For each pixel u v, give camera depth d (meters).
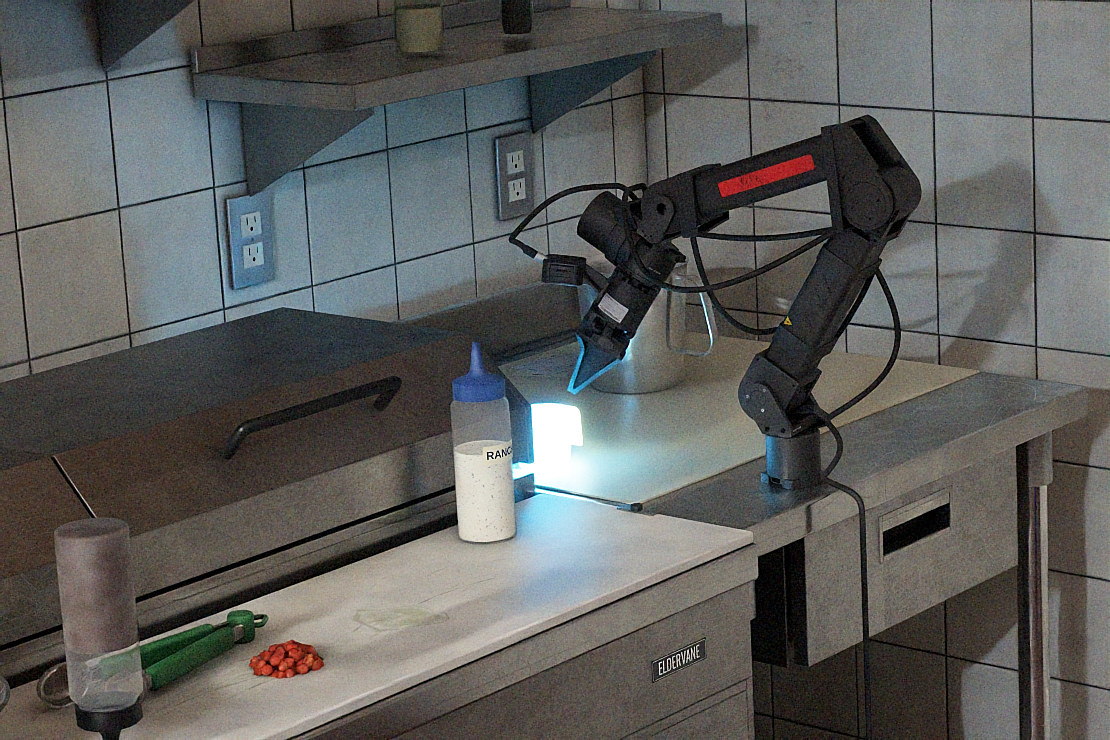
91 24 3.319
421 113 3.760
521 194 3.915
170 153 3.434
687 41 3.717
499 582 2.823
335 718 2.501
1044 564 3.561
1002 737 3.931
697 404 3.522
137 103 3.386
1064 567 3.804
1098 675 3.804
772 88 3.958
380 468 2.946
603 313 3.200
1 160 3.241
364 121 3.681
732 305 4.087
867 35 3.834
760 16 3.945
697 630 2.912
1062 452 3.768
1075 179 3.666
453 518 3.050
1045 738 3.612
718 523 3.028
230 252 3.519
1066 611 3.817
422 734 2.608
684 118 4.073
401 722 2.562
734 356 3.763
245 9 3.501
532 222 3.955
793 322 3.097
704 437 3.365
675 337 3.591
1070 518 3.781
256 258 3.548
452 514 3.048
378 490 2.948
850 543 3.197
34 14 3.254
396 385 2.959
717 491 3.148
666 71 4.077
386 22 3.665
